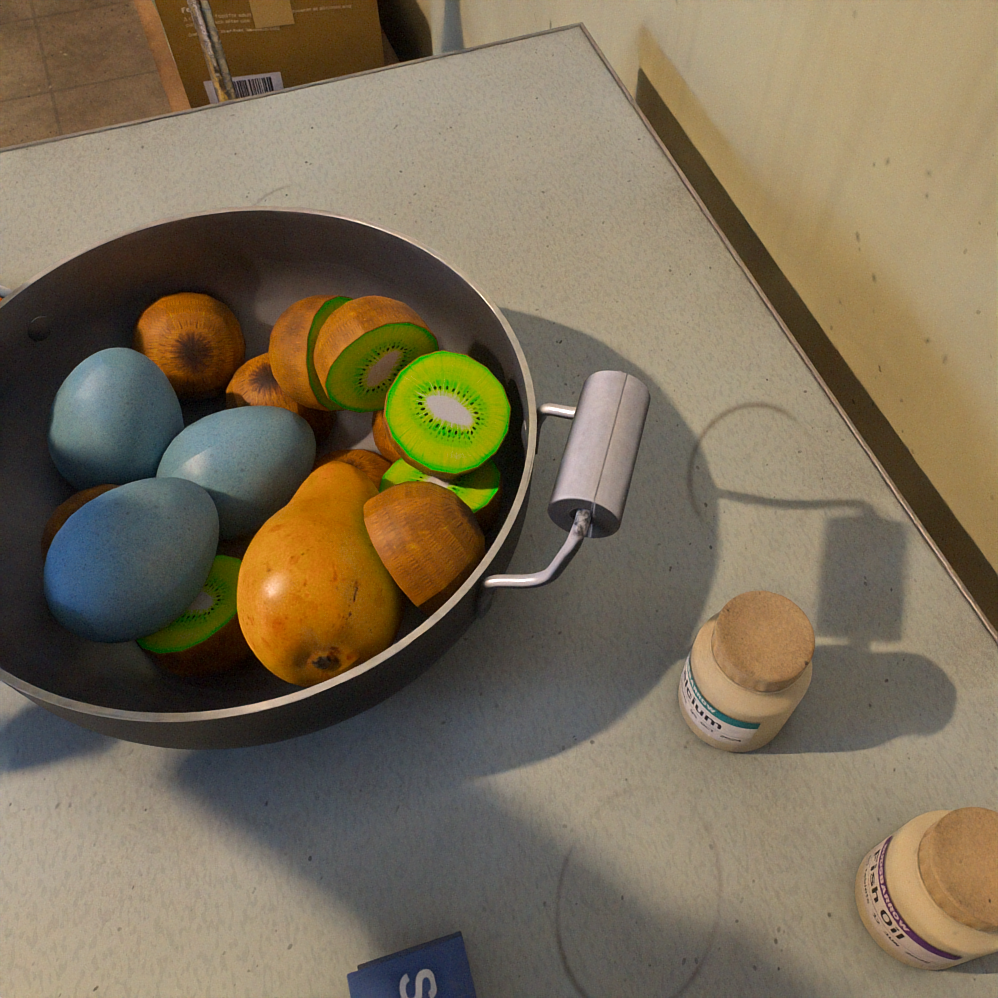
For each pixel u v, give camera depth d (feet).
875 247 1.794
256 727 1.206
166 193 2.034
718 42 2.103
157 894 1.325
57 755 1.422
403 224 1.992
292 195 2.034
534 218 2.003
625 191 2.046
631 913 1.313
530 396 1.403
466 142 2.124
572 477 1.147
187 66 4.140
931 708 1.464
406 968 1.213
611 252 1.954
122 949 1.291
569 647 1.511
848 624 1.534
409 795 1.393
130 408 1.460
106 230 1.976
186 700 1.429
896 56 1.598
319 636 1.184
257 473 1.461
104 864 1.345
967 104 1.483
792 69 1.877
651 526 1.625
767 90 1.978
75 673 1.417
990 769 1.418
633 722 1.450
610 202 2.029
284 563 1.186
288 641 1.176
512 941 1.295
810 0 1.766
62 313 1.581
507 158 2.098
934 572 1.583
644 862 1.347
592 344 1.830
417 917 1.310
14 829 1.369
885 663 1.501
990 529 1.726
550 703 1.464
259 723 1.196
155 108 5.963
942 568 1.587
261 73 4.267
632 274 1.923
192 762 1.417
